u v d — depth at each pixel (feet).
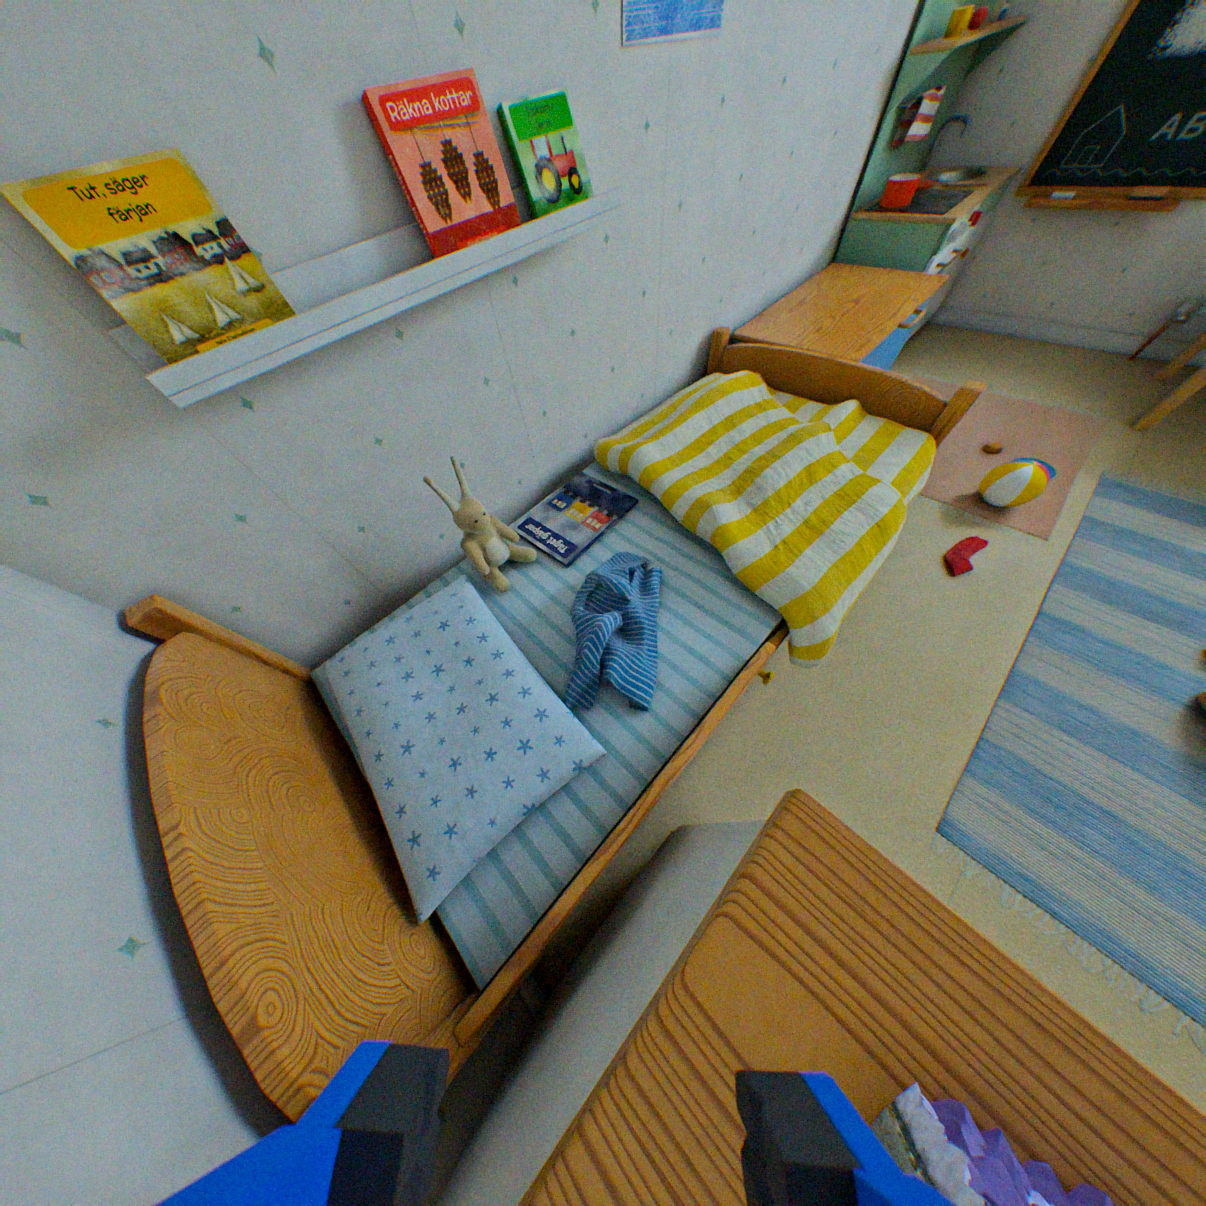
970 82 4.791
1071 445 4.392
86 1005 0.826
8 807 0.964
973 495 4.151
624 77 2.092
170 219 1.274
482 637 2.272
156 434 1.589
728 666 2.260
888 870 0.575
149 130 1.212
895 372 5.700
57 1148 0.674
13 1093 0.679
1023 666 3.078
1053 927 2.240
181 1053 0.890
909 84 3.758
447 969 1.613
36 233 1.175
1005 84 4.639
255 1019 0.927
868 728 2.972
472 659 2.194
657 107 2.310
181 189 1.267
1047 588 3.446
